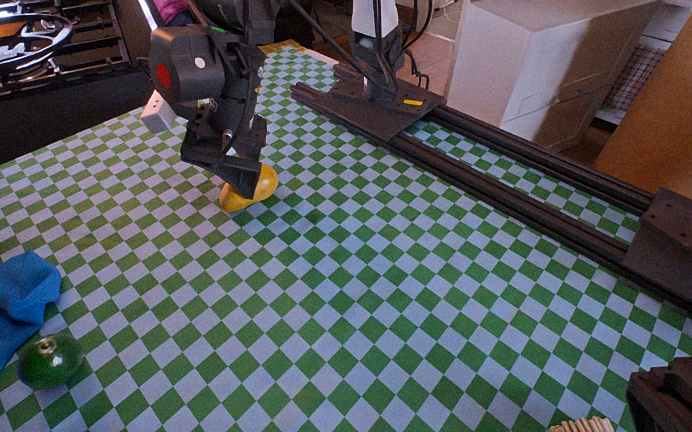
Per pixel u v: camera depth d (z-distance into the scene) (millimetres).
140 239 530
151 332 433
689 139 1290
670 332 433
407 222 552
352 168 638
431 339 427
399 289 473
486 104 1586
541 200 583
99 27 920
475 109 1657
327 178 620
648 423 237
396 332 433
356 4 564
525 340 426
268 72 881
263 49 2355
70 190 600
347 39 3077
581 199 585
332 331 434
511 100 1475
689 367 214
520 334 431
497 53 1440
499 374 400
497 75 1478
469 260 504
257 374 400
